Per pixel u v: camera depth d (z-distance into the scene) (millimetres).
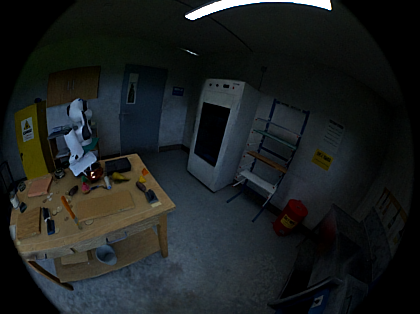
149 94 2271
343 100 892
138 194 716
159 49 1824
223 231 1573
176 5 618
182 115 3129
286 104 1515
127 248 862
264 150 1972
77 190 543
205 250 1280
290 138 1627
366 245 335
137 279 770
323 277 373
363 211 703
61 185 496
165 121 2878
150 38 1498
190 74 2643
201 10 672
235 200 2192
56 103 828
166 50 1928
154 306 573
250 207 2093
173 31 1291
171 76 2371
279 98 1595
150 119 2582
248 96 1575
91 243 397
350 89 744
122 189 707
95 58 1100
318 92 1143
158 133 2902
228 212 1907
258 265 1151
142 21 866
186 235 1414
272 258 1237
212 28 1139
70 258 438
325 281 327
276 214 1975
